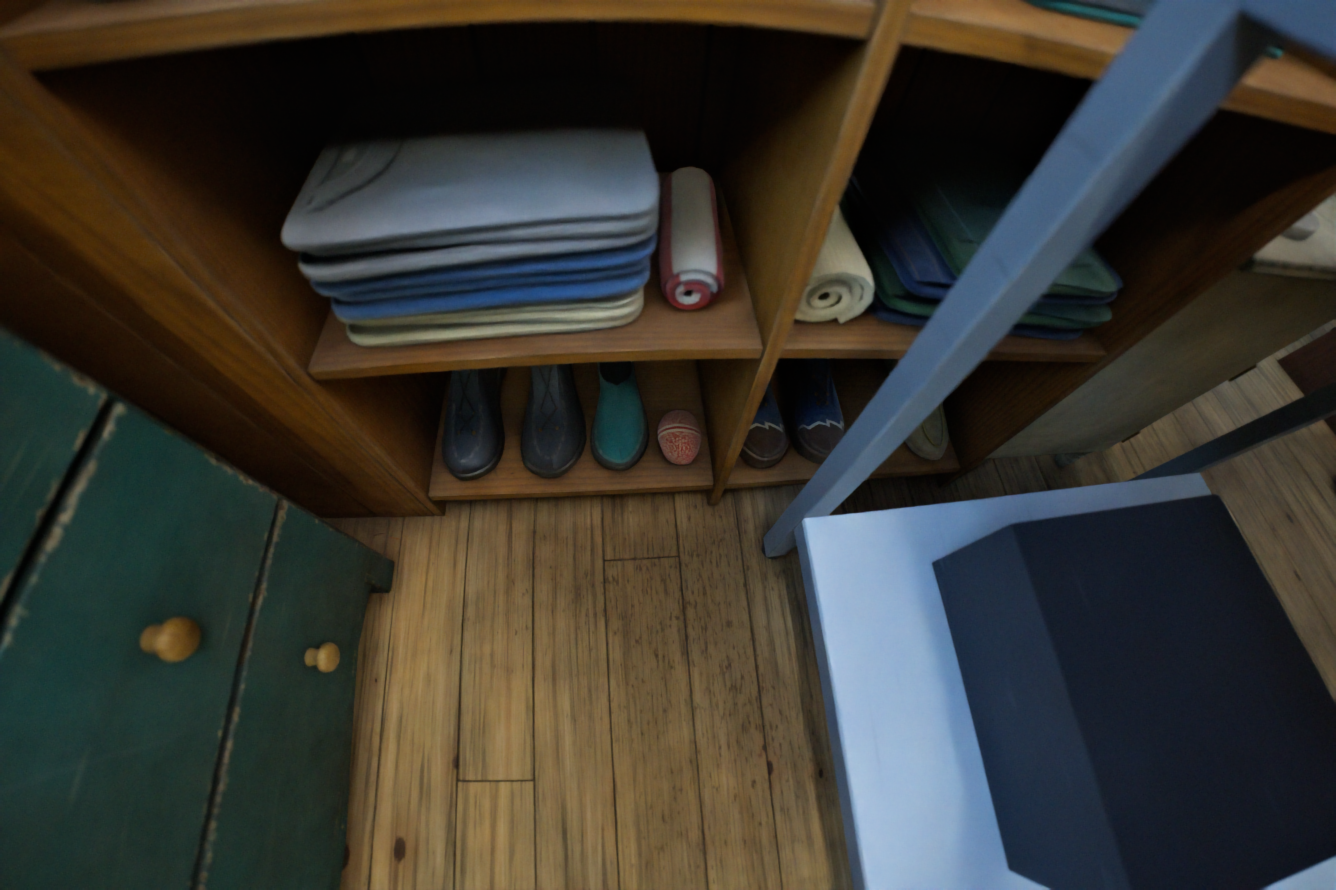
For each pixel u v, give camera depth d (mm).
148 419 323
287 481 666
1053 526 461
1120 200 200
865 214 515
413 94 458
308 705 490
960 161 542
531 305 446
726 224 580
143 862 274
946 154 548
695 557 835
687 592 805
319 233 337
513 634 753
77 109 214
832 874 601
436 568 795
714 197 538
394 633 736
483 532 832
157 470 329
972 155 555
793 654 761
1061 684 387
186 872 305
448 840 599
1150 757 350
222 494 398
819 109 300
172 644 303
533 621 767
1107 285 448
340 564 594
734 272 537
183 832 309
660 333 487
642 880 591
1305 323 499
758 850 616
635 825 627
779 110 376
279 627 460
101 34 181
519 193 362
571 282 448
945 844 447
